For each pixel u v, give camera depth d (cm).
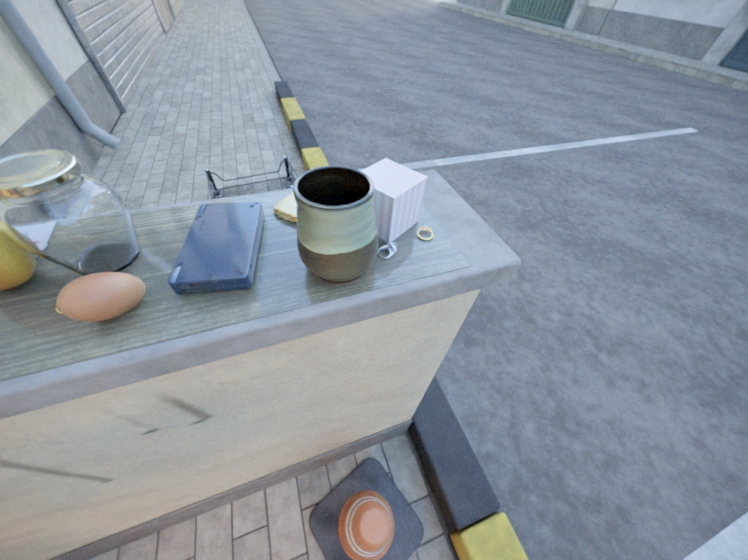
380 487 90.2
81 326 25.5
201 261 28.7
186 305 27.6
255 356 33.3
